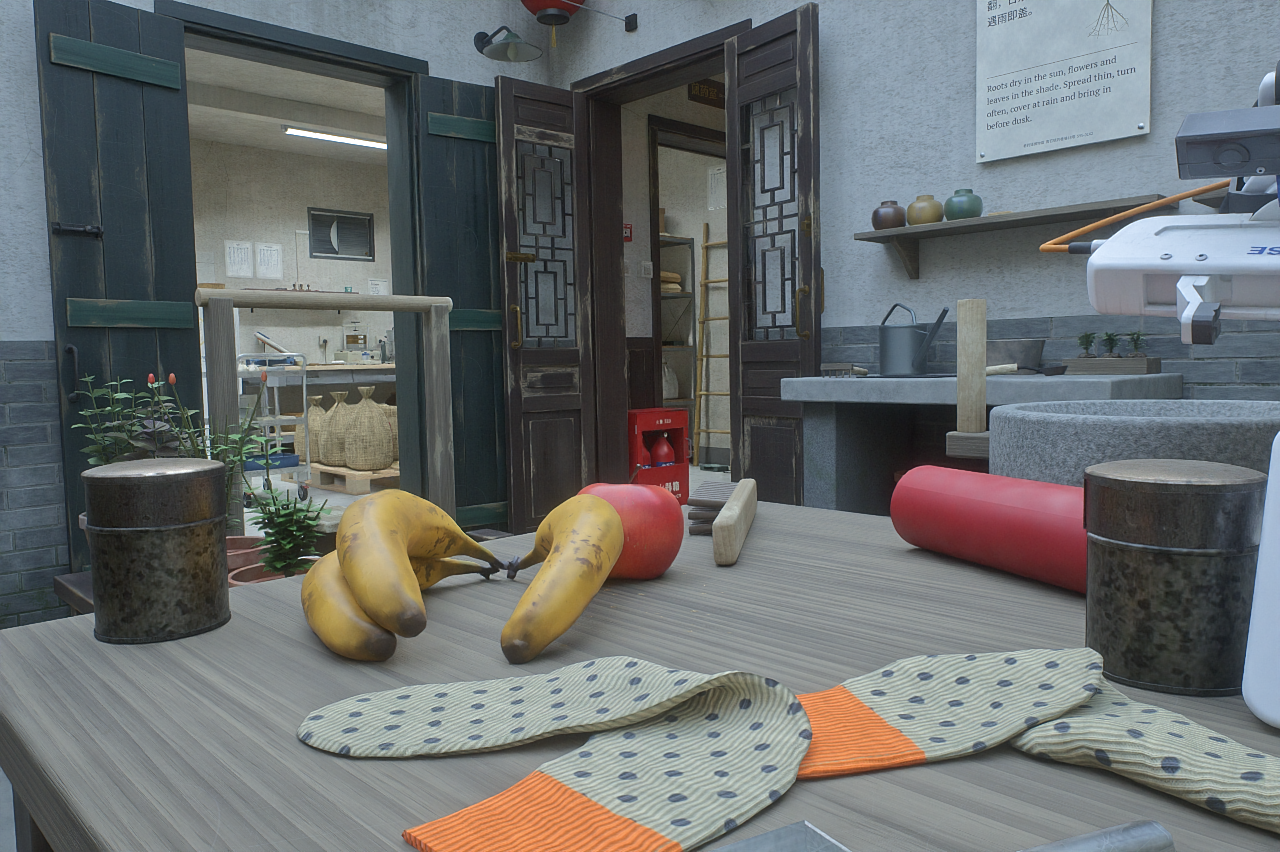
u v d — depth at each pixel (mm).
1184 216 563
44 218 2974
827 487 2785
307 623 458
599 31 4114
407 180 3928
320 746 305
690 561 580
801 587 509
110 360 3034
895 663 351
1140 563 344
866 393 2597
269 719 334
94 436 1912
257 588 533
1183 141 525
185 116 3205
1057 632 418
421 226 3923
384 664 393
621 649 407
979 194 2900
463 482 4033
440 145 3903
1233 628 336
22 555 2965
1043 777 276
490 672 380
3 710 353
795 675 369
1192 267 511
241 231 8492
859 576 531
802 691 351
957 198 2803
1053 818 252
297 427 6720
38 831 422
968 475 556
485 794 273
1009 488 516
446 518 502
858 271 3233
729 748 291
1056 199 2731
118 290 3047
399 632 384
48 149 2874
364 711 329
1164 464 356
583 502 466
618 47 4033
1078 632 417
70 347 2920
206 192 8266
